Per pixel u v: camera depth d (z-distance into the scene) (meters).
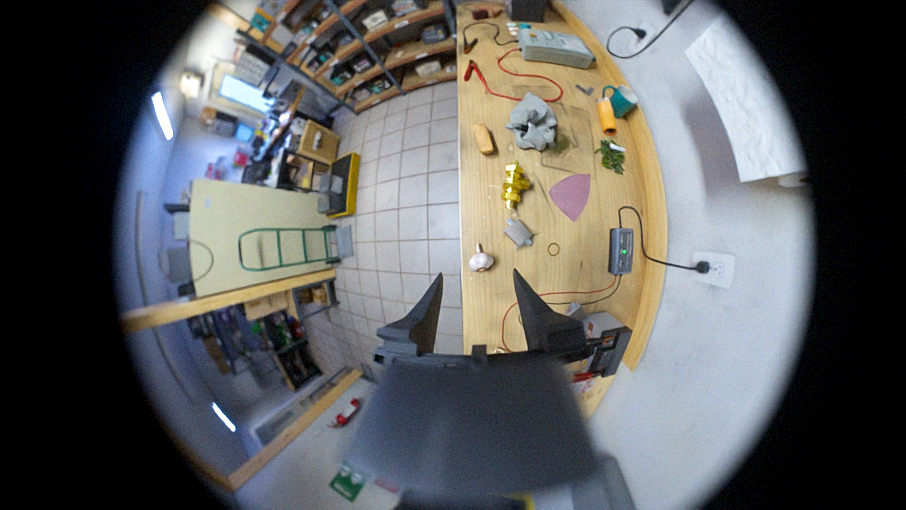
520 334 0.407
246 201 0.571
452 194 1.321
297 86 0.682
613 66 0.194
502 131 0.373
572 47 0.216
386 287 1.519
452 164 1.300
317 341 2.033
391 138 1.395
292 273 1.107
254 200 0.650
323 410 0.905
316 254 1.446
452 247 1.355
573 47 0.215
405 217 1.418
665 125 0.146
